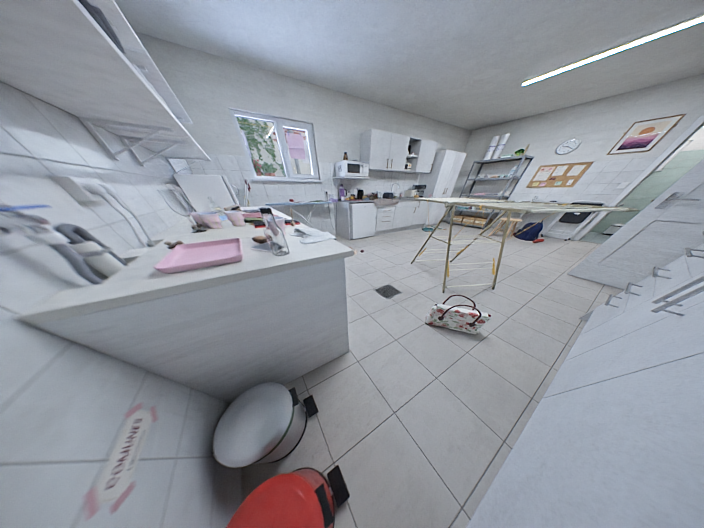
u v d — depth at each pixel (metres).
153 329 0.356
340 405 0.742
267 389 0.566
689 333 0.421
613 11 1.207
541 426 0.523
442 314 1.082
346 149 2.642
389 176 3.324
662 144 2.163
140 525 0.281
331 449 0.617
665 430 0.288
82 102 0.462
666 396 0.333
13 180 0.319
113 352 0.343
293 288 0.484
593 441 0.363
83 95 0.427
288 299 0.500
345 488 0.518
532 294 1.514
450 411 0.721
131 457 0.306
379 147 2.599
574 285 1.653
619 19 1.264
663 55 1.609
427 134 3.196
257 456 0.430
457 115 2.915
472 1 1.139
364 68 1.770
